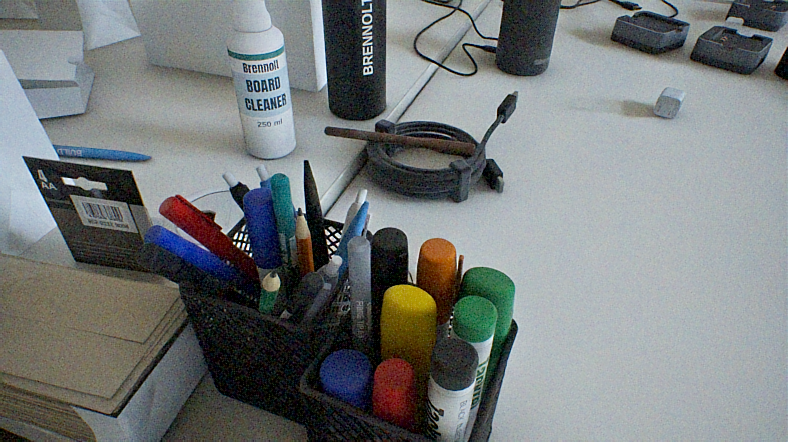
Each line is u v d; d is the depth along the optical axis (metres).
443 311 0.247
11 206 0.400
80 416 0.256
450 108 0.650
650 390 0.339
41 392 0.250
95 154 0.501
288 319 0.251
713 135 0.615
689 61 0.799
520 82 0.719
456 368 0.183
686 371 0.351
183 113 0.586
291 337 0.256
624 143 0.593
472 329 0.200
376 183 0.516
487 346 0.209
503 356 0.238
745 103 0.686
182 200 0.262
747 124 0.639
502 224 0.471
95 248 0.381
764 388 0.343
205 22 0.629
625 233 0.466
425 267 0.232
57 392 0.250
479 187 0.516
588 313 0.390
